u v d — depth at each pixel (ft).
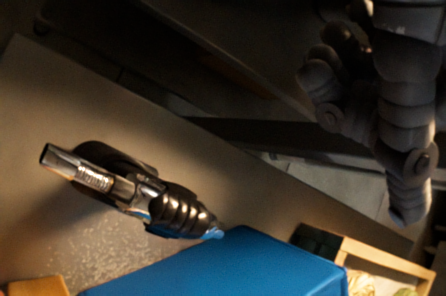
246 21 1.792
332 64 0.425
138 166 1.250
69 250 1.188
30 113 1.088
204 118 2.610
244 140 2.127
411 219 0.326
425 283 2.107
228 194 1.507
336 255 1.482
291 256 1.208
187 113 3.572
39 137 1.111
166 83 2.836
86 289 1.227
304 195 1.731
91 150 1.194
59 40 2.877
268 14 1.859
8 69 1.033
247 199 1.558
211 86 3.041
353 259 1.689
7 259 1.071
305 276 1.074
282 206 1.665
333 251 1.503
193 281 1.173
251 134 2.096
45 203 1.136
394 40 0.253
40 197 1.126
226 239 1.435
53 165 0.697
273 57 1.897
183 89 2.915
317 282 1.028
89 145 1.189
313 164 3.556
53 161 0.695
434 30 0.231
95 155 1.202
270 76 1.896
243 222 1.559
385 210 5.514
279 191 1.646
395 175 0.307
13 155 1.069
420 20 0.230
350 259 1.675
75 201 1.191
